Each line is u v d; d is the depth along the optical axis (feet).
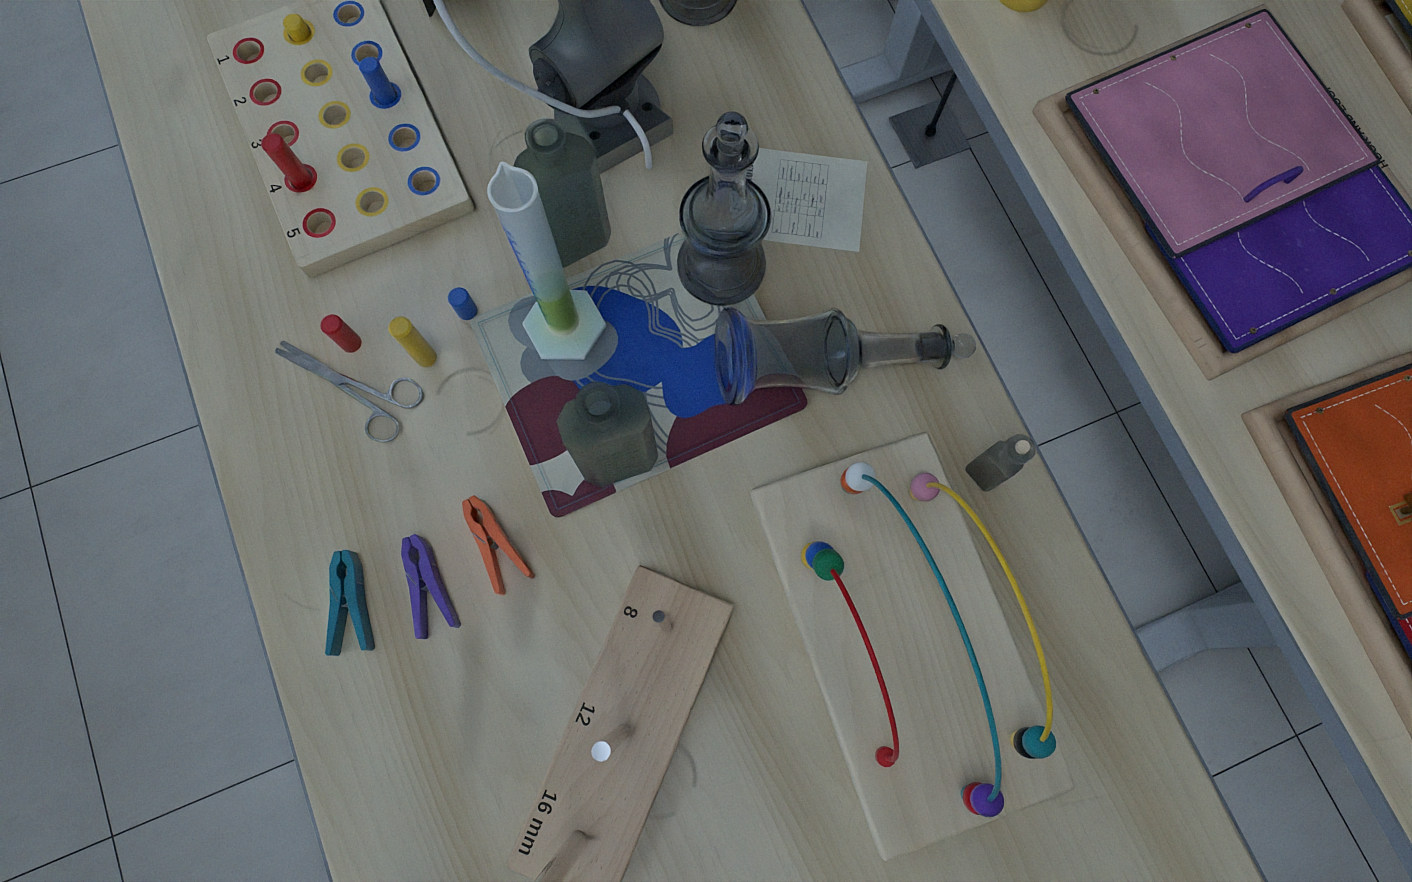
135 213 5.498
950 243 5.578
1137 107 2.704
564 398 2.718
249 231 2.849
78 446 5.109
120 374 5.227
